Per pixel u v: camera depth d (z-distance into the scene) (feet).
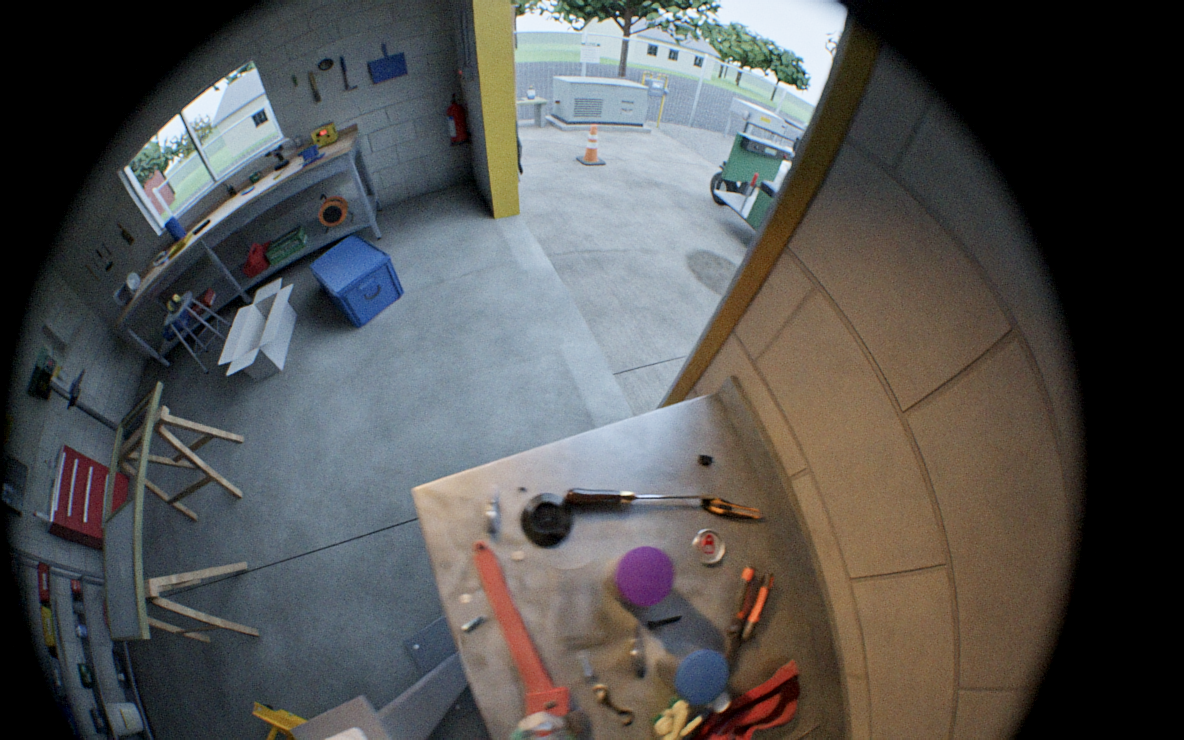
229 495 4.714
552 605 1.592
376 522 4.640
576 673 1.476
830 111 0.401
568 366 5.503
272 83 2.167
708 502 1.728
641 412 5.234
